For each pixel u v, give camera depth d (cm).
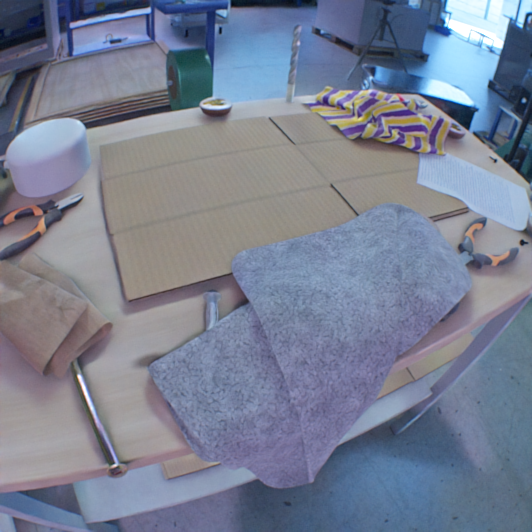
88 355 29.6
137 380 28.7
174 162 47.4
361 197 45.1
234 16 474.1
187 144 50.4
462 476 97.5
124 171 45.6
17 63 292.8
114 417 26.3
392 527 87.7
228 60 317.9
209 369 28.5
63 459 23.3
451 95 224.2
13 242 37.4
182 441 25.8
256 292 32.4
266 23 447.4
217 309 33.1
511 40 339.1
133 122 56.0
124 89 235.3
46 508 46.6
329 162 49.7
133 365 29.5
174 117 57.4
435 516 88.9
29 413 25.3
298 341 28.8
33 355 26.8
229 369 28.8
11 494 37.4
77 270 35.6
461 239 42.9
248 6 547.7
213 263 36.5
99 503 64.1
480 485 94.5
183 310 33.6
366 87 236.6
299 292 31.3
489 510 87.7
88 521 60.7
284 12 523.9
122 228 38.8
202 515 89.4
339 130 56.4
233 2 576.2
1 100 221.2
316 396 27.6
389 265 32.6
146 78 249.5
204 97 183.2
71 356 28.2
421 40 390.5
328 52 364.4
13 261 35.6
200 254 37.1
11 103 242.1
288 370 28.0
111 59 285.9
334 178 47.3
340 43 396.0
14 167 39.6
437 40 550.3
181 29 407.0
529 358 128.4
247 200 43.0
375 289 31.6
